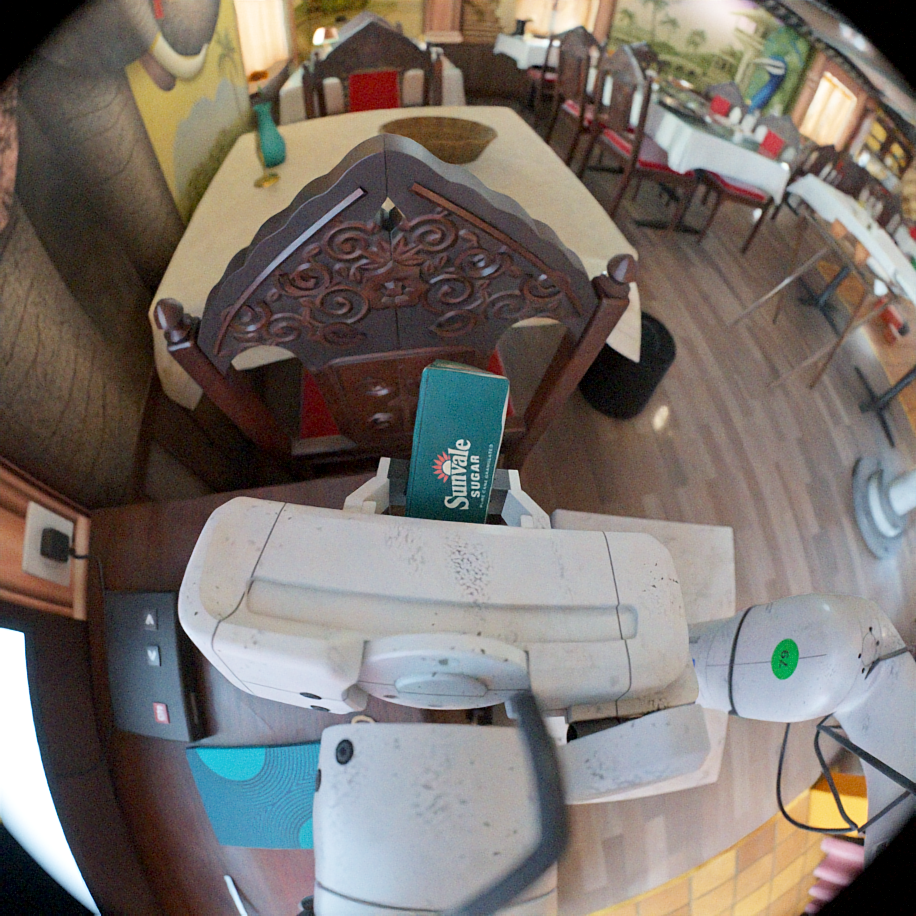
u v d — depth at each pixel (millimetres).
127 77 319
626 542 165
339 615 128
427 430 183
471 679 118
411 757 78
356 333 351
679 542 506
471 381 179
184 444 724
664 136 1287
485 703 139
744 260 1915
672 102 1328
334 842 64
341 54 749
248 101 987
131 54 293
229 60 727
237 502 155
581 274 311
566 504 1189
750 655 219
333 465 770
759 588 1080
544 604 138
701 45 2056
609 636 131
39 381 310
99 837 167
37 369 305
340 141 745
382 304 314
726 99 1486
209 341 313
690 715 80
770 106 2544
